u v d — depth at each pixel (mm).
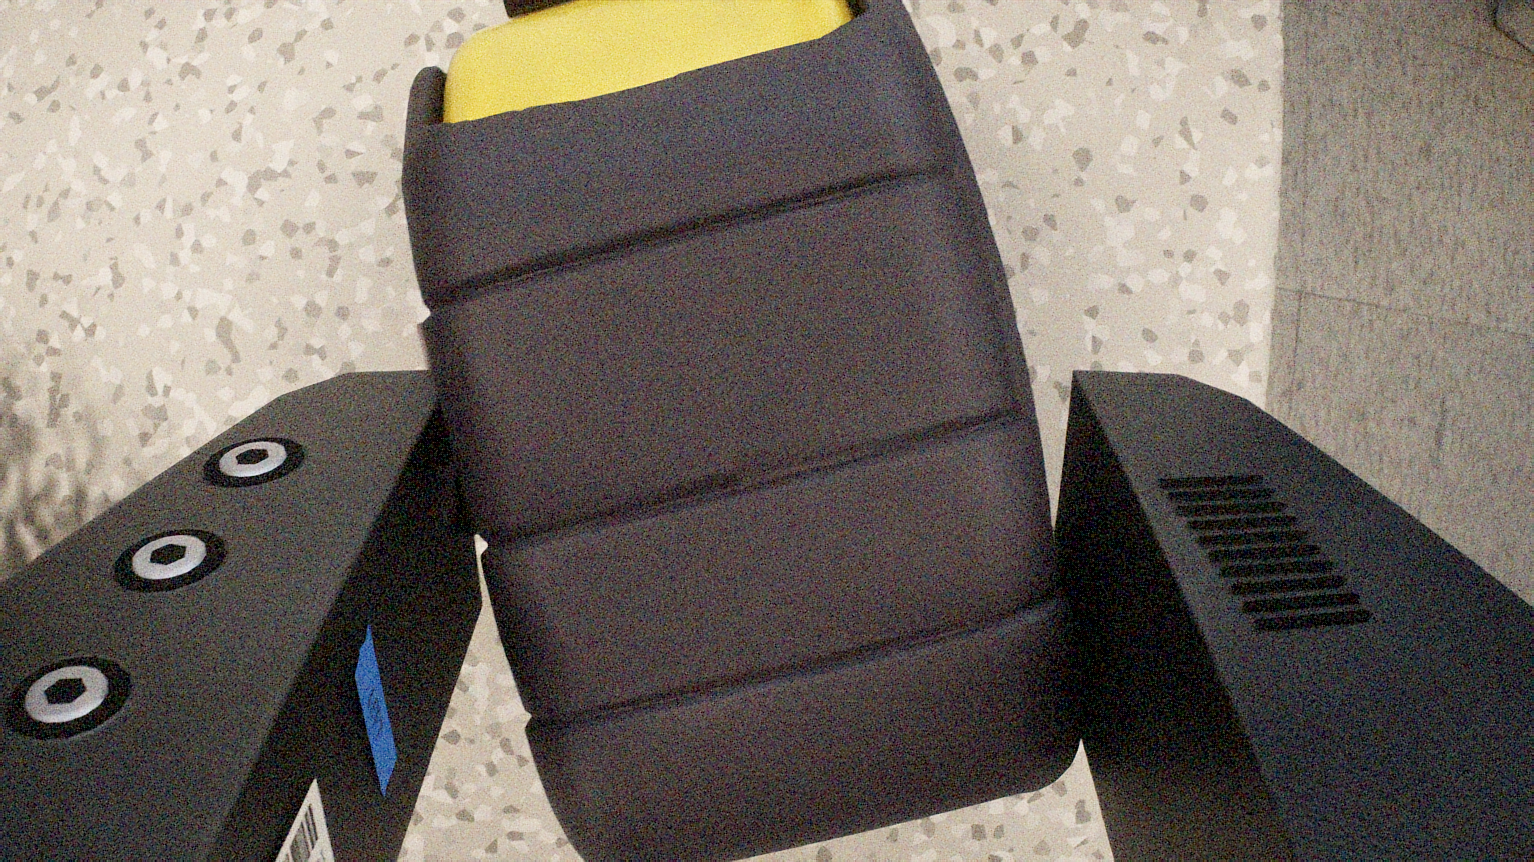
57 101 186
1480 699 64
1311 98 1149
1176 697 77
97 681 74
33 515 189
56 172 187
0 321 189
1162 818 78
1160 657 82
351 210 180
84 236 186
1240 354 164
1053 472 169
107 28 185
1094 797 169
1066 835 170
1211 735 70
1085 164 166
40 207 187
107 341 186
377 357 180
